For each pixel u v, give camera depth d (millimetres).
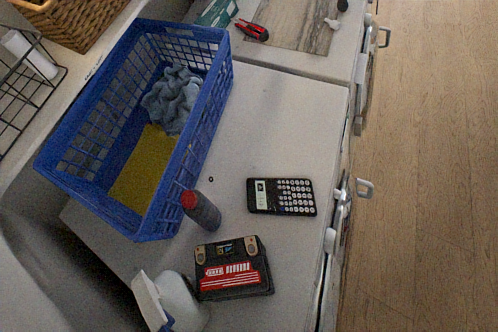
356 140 1572
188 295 570
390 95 1666
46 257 723
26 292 527
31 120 639
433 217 1264
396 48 1844
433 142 1445
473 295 1085
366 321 1134
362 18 1016
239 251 594
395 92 1667
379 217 1327
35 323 463
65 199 1032
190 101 880
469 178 1308
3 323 419
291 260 632
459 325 1051
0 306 448
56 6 663
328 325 738
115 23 788
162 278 558
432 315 1087
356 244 1293
